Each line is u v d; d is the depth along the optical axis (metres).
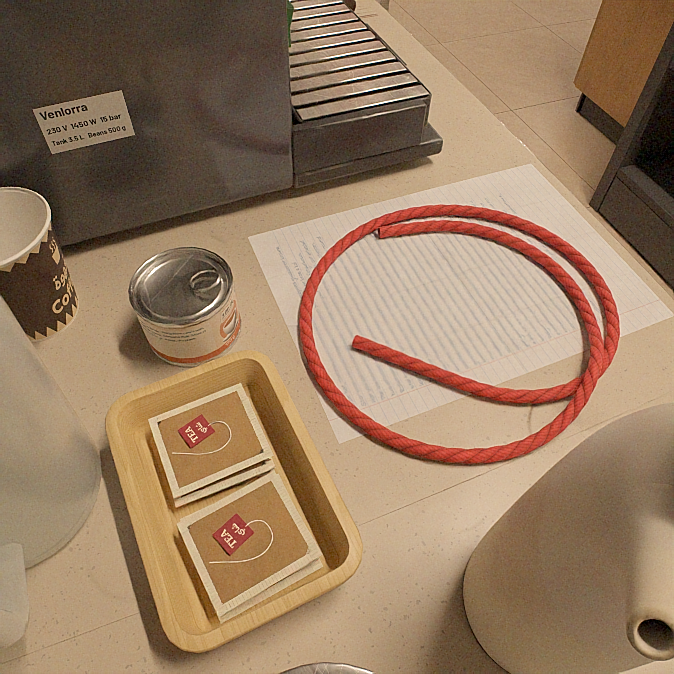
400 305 0.442
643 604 0.127
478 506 0.347
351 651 0.297
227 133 0.432
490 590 0.261
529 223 0.488
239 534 0.311
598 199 1.829
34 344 0.413
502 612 0.251
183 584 0.308
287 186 0.498
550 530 0.202
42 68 0.343
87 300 0.439
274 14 0.375
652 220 1.647
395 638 0.301
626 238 1.767
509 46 2.546
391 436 0.364
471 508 0.346
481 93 2.289
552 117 2.198
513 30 2.647
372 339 0.422
